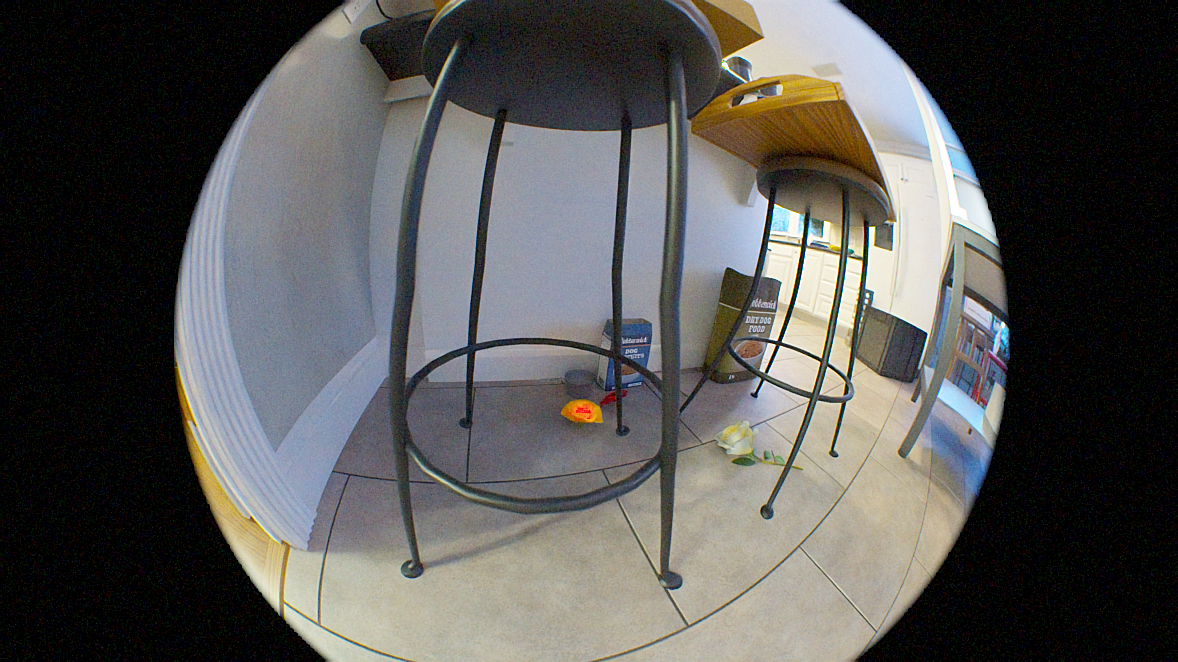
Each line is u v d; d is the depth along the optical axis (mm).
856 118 108
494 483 392
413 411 524
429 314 607
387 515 262
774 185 383
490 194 306
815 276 2224
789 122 211
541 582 236
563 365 772
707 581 233
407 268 152
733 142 351
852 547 187
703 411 671
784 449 504
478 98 213
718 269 841
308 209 225
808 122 186
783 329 602
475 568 234
